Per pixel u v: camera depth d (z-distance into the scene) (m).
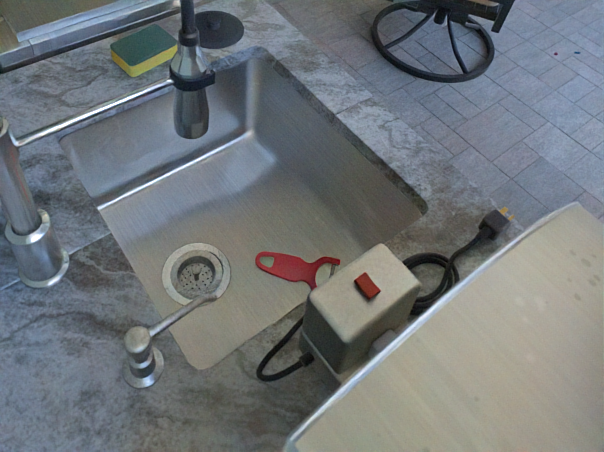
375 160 0.852
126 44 0.927
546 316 0.355
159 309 0.886
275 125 1.080
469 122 2.216
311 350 0.564
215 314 0.890
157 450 0.546
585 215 0.480
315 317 0.523
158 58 0.933
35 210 0.589
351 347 0.500
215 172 1.088
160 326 0.558
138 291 0.659
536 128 2.224
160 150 1.024
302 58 0.988
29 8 1.088
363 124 0.885
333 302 0.515
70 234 0.704
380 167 0.848
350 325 0.499
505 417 0.311
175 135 1.024
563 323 0.353
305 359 0.562
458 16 2.211
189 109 0.632
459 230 0.758
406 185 0.812
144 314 0.640
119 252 0.692
